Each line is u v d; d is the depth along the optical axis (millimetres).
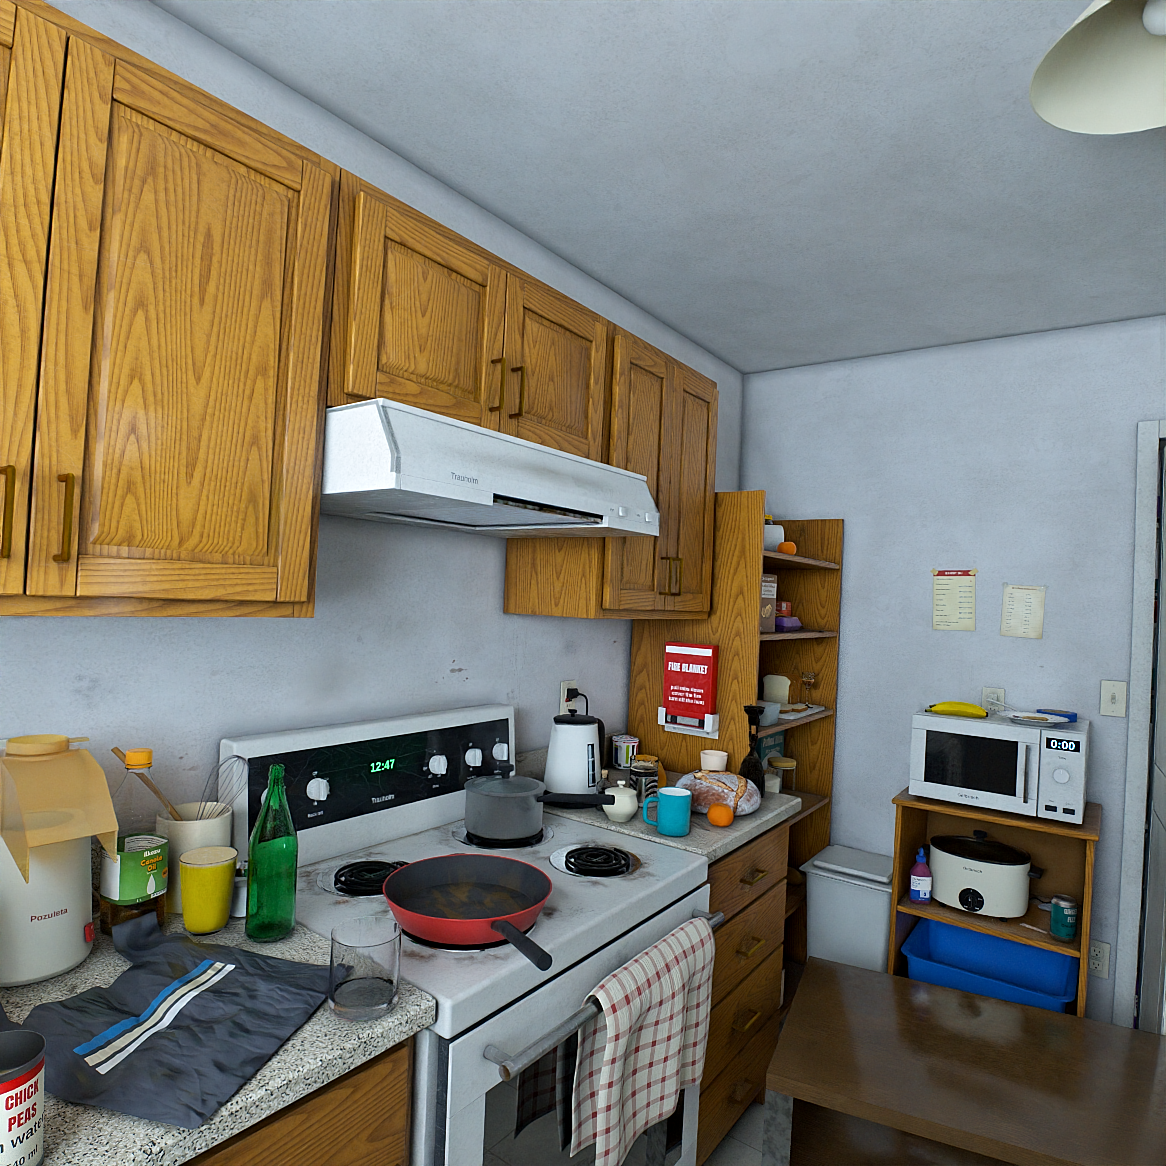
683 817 1680
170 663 1282
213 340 1008
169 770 1285
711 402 2212
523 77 1377
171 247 957
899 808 2298
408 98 1451
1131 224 1770
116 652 1211
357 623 1599
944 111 1408
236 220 1027
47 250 853
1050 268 2028
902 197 1721
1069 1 1125
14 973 917
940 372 2684
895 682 2736
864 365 2851
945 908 2277
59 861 955
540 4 1198
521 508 1336
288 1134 818
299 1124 829
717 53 1291
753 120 1472
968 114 1412
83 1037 802
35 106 825
